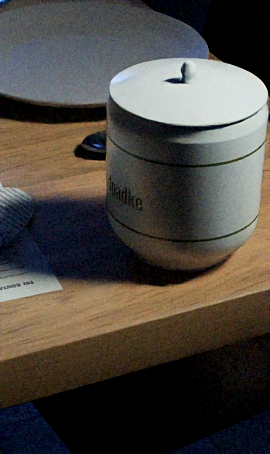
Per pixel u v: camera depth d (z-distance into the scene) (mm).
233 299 837
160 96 806
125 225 843
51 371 795
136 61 1188
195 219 817
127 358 820
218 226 826
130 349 817
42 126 1073
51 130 1066
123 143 810
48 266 868
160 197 811
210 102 799
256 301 849
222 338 852
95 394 1168
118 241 900
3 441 1793
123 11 1274
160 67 850
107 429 1132
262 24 1406
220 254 844
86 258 879
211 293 840
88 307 823
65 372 801
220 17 1456
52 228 916
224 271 866
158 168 800
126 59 1192
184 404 1174
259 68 1425
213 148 789
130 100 806
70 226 919
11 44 1220
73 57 1195
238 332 857
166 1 3493
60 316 813
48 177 988
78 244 896
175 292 841
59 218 929
